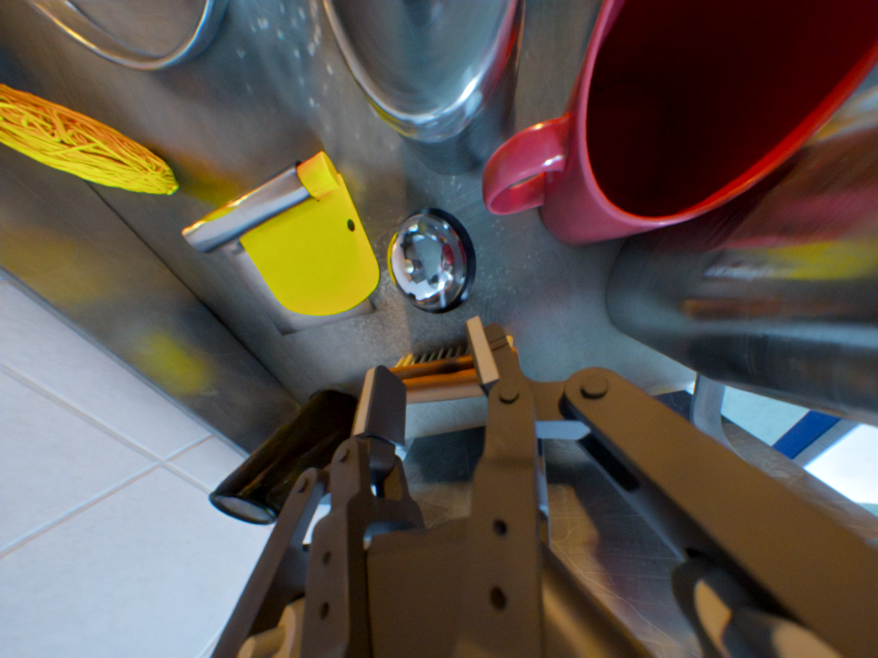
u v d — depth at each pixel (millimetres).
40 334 185
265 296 237
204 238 191
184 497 235
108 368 211
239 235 189
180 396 227
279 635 52
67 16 137
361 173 161
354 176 163
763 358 76
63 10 137
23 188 176
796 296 63
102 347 194
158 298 229
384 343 244
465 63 81
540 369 225
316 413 254
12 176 173
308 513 64
